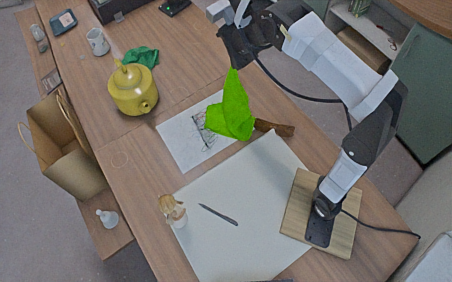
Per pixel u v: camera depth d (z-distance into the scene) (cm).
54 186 183.9
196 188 83.6
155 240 77.0
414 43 135.7
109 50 112.8
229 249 75.3
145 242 76.8
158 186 84.4
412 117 163.6
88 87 103.9
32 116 96.0
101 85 104.0
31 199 179.4
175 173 86.2
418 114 157.8
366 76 39.0
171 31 116.6
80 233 168.6
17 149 198.9
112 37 116.6
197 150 89.7
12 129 208.2
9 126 209.8
